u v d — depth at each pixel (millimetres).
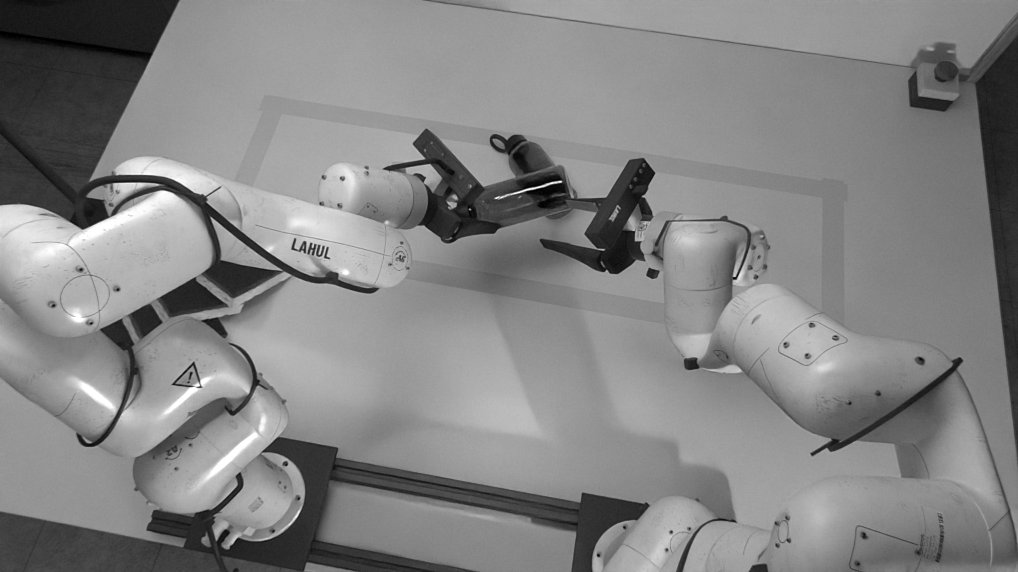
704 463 1130
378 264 838
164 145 1374
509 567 1065
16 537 1784
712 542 655
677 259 778
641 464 1129
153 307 1143
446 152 979
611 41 1487
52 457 1128
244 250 754
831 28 1412
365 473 1096
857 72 1457
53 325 570
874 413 538
